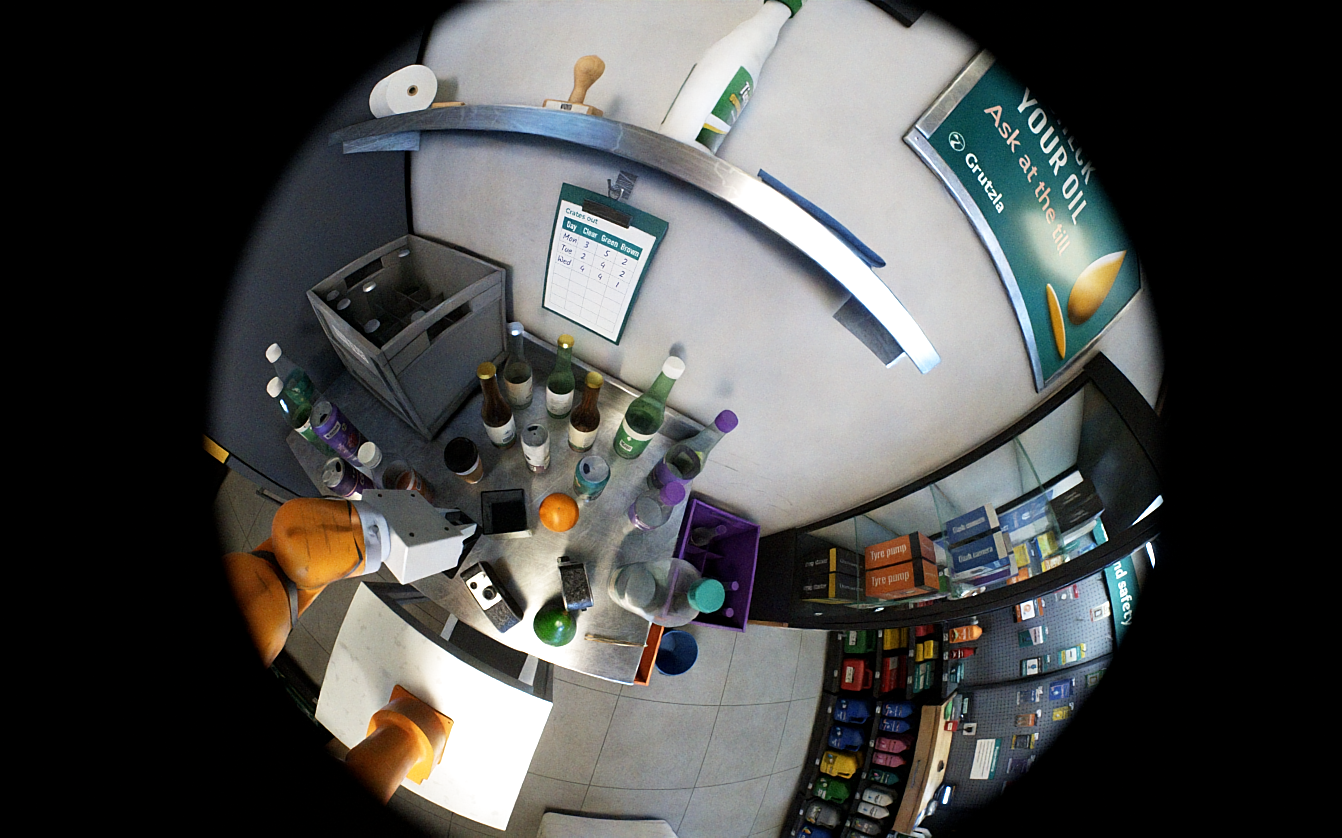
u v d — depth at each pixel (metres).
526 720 0.217
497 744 0.158
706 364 0.513
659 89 0.156
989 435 0.389
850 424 0.522
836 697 1.011
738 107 0.119
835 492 0.735
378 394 0.318
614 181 0.276
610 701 0.765
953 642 0.681
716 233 0.319
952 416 0.405
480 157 0.222
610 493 0.532
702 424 0.653
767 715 0.940
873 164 0.172
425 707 0.129
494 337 0.474
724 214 0.294
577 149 0.234
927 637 0.941
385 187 0.163
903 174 0.163
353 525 0.098
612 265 0.369
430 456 0.369
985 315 0.238
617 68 0.126
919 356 0.164
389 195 0.187
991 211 0.122
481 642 0.553
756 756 0.738
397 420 0.351
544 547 0.411
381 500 0.159
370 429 0.303
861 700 0.875
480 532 0.360
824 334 0.394
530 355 0.568
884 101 0.095
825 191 0.228
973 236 0.169
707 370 0.524
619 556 0.469
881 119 0.118
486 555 0.348
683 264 0.369
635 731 0.701
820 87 0.113
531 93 0.142
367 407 0.312
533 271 0.421
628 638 0.384
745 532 0.955
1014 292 0.173
